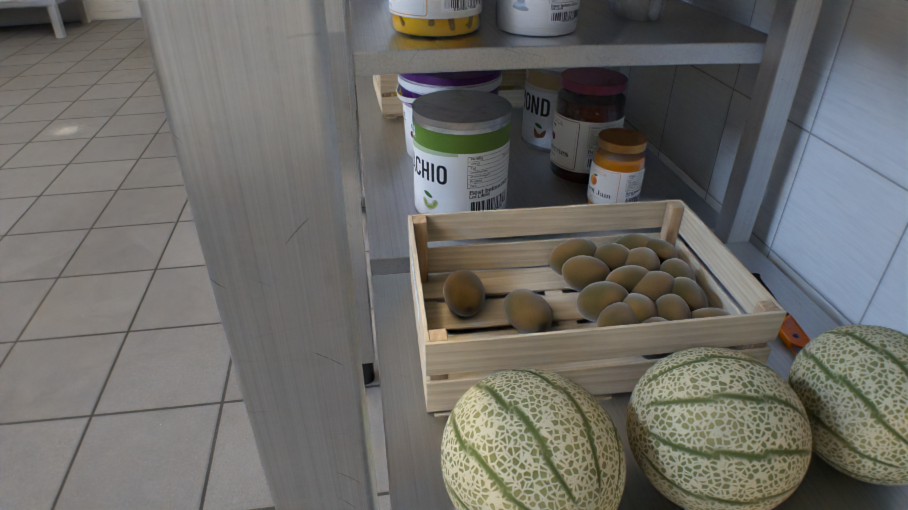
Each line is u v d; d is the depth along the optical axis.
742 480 0.437
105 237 1.309
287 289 0.172
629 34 0.791
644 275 0.705
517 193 1.035
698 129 1.104
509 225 0.785
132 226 1.351
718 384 0.462
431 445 0.579
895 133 0.680
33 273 1.186
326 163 0.153
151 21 0.127
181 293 1.138
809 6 0.715
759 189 0.859
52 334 1.029
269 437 0.205
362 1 0.972
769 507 0.456
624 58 0.755
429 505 0.523
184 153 0.145
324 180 0.156
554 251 0.776
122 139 1.794
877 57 0.694
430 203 0.924
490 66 0.731
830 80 0.773
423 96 0.930
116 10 3.311
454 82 1.021
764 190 0.863
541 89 1.131
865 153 0.727
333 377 0.195
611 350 0.590
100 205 1.435
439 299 0.778
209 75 0.136
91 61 2.563
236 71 0.137
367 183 1.062
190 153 0.145
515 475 0.414
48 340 1.015
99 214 1.397
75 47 2.784
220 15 0.129
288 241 0.164
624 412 0.617
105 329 1.044
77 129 1.867
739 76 0.966
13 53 2.708
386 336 0.715
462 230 0.779
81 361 0.973
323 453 0.214
